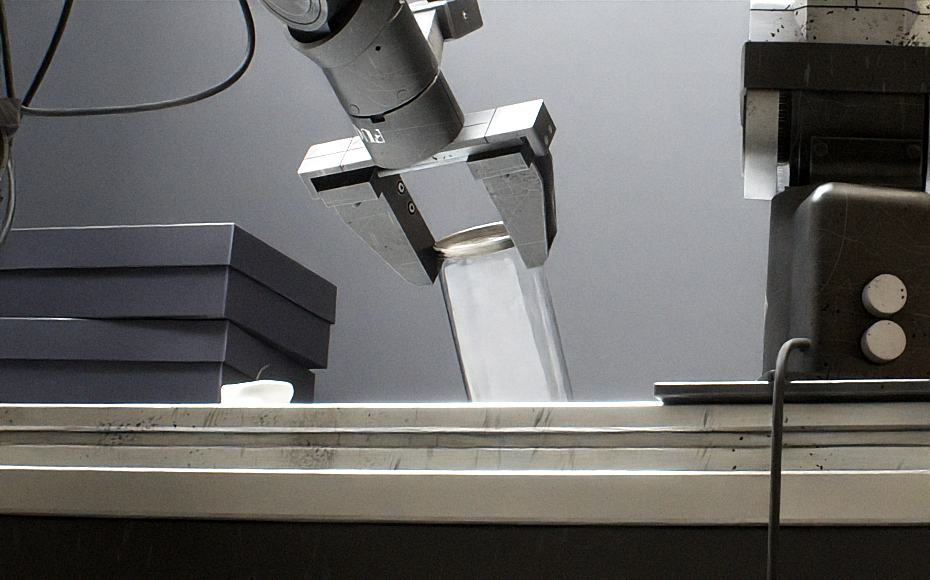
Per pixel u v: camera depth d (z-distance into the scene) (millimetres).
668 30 1953
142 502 989
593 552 949
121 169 2040
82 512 996
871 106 1002
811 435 948
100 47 2078
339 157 1335
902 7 1015
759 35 1016
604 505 942
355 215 1351
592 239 1921
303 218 1986
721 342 1874
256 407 1001
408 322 1940
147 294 1705
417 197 1967
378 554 969
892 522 916
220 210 2007
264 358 1770
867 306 953
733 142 1914
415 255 1363
